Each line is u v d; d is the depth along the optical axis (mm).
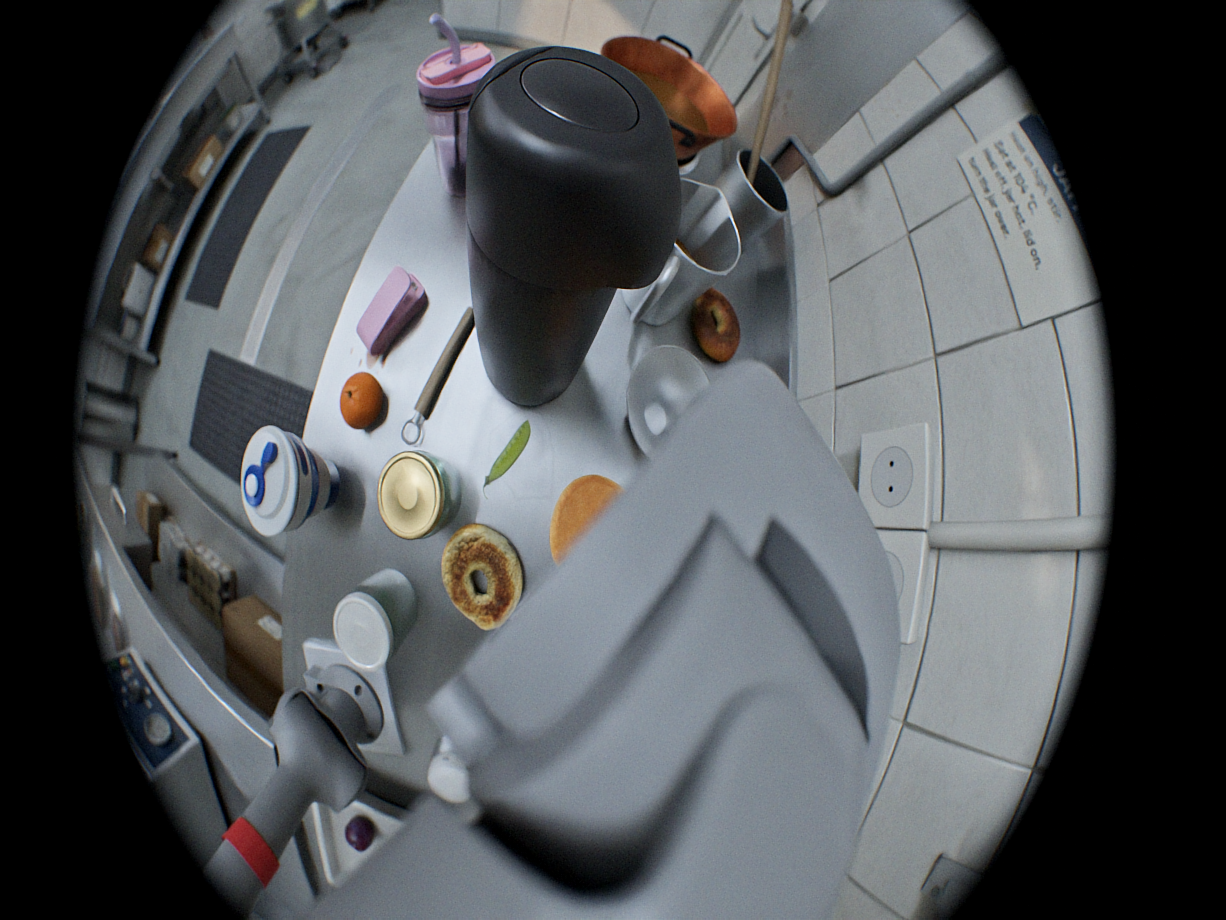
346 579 299
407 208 353
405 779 283
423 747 301
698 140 539
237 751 169
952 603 128
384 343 324
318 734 172
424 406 331
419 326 351
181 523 514
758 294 503
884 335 254
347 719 224
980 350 126
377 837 242
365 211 1077
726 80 865
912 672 146
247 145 754
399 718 297
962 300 143
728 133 533
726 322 448
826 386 345
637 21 1121
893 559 186
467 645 336
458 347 354
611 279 153
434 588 333
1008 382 95
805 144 399
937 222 161
